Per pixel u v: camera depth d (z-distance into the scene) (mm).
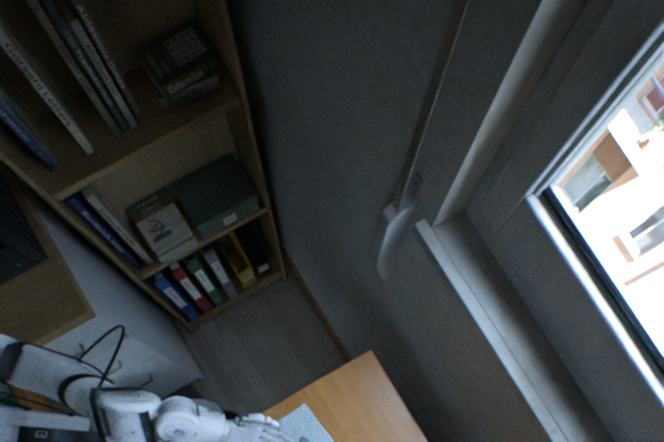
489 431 656
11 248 655
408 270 603
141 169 911
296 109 656
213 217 979
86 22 543
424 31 330
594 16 258
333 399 706
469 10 284
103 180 885
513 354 471
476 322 475
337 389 708
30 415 553
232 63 657
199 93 706
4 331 707
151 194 981
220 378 1453
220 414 473
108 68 626
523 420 534
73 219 754
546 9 247
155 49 666
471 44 297
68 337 769
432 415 895
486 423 649
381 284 739
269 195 1179
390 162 486
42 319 710
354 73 453
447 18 304
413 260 571
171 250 1002
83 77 598
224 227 1038
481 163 395
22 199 726
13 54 527
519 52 271
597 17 257
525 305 476
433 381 769
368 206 609
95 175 706
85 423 688
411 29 342
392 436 703
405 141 436
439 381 740
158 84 661
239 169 989
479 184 435
